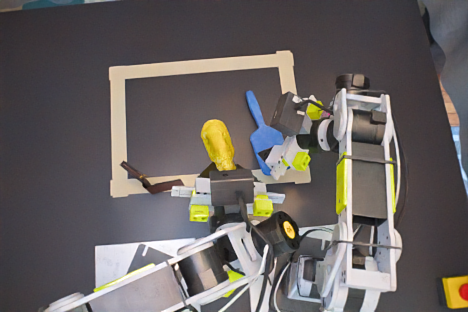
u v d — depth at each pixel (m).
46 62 1.086
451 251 0.954
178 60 1.088
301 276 0.725
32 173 1.002
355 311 0.534
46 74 1.076
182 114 1.046
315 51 1.097
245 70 1.081
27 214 0.974
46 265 0.942
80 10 1.131
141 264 0.919
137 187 0.994
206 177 0.684
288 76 1.076
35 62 1.086
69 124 1.038
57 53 1.093
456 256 0.951
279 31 1.113
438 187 0.997
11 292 0.924
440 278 0.914
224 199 0.592
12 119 1.041
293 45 1.102
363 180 0.542
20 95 1.060
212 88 1.066
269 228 0.556
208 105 1.053
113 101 1.055
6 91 1.063
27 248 0.952
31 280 0.932
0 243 0.955
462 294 0.853
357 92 0.671
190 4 1.136
